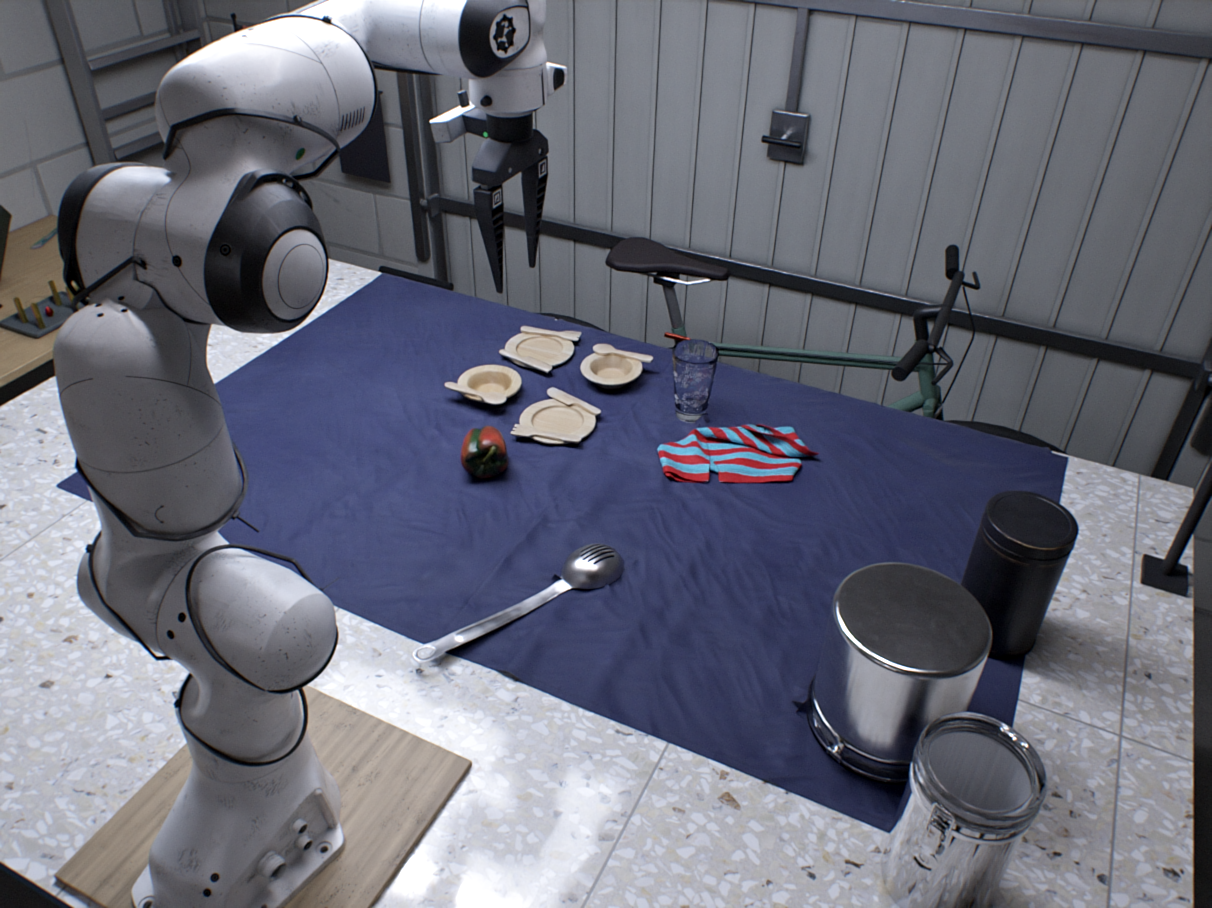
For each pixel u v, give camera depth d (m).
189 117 0.701
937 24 2.121
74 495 1.517
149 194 0.706
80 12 2.589
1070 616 1.349
